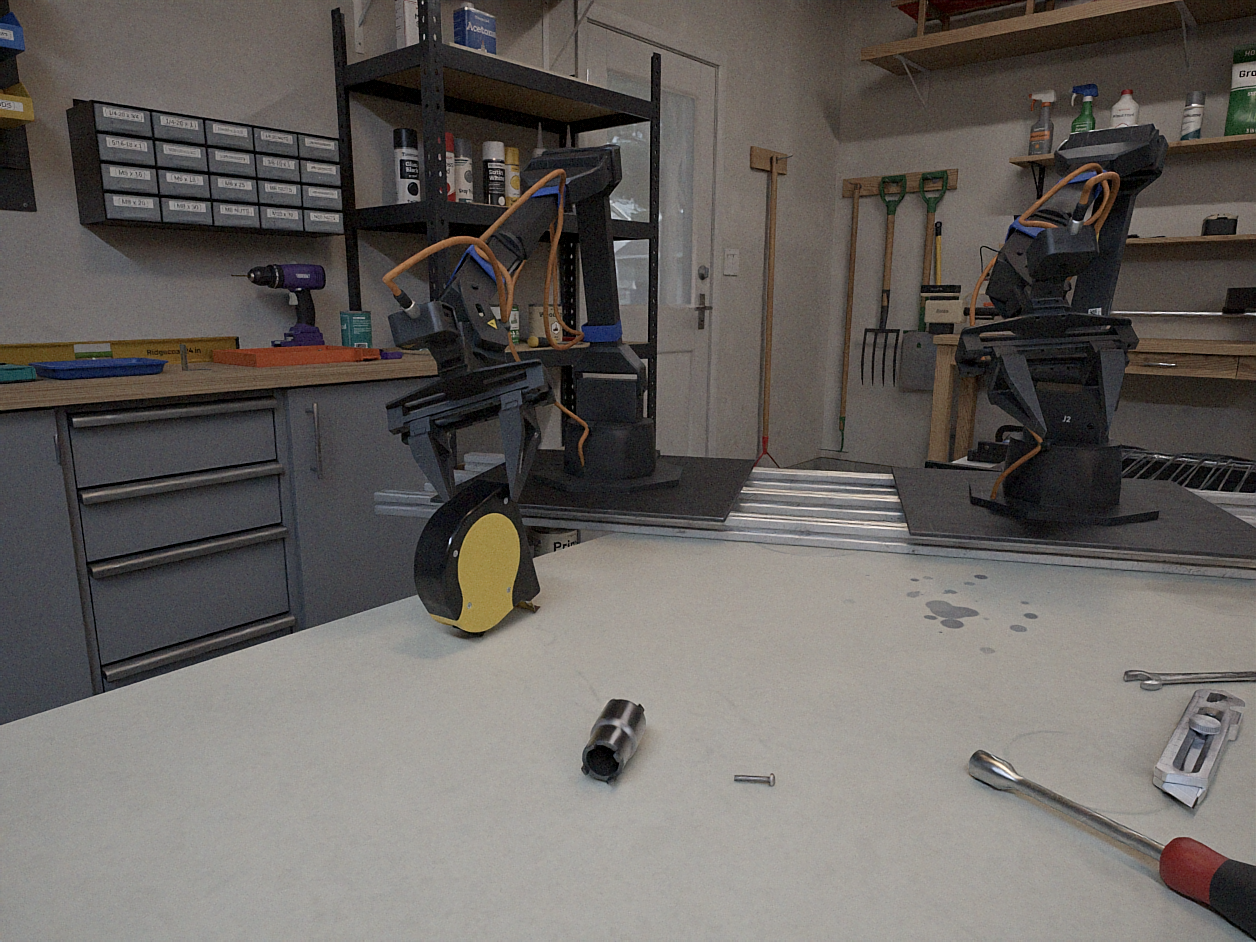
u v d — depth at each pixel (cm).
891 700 62.2
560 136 288.8
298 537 184.3
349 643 72.2
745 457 410.5
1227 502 113.6
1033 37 349.8
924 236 415.8
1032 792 48.6
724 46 352.2
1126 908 41.0
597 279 111.6
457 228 259.9
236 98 207.0
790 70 392.7
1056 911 40.8
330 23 222.3
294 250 223.6
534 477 119.3
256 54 209.1
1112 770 53.0
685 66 335.2
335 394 185.8
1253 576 88.7
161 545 164.6
